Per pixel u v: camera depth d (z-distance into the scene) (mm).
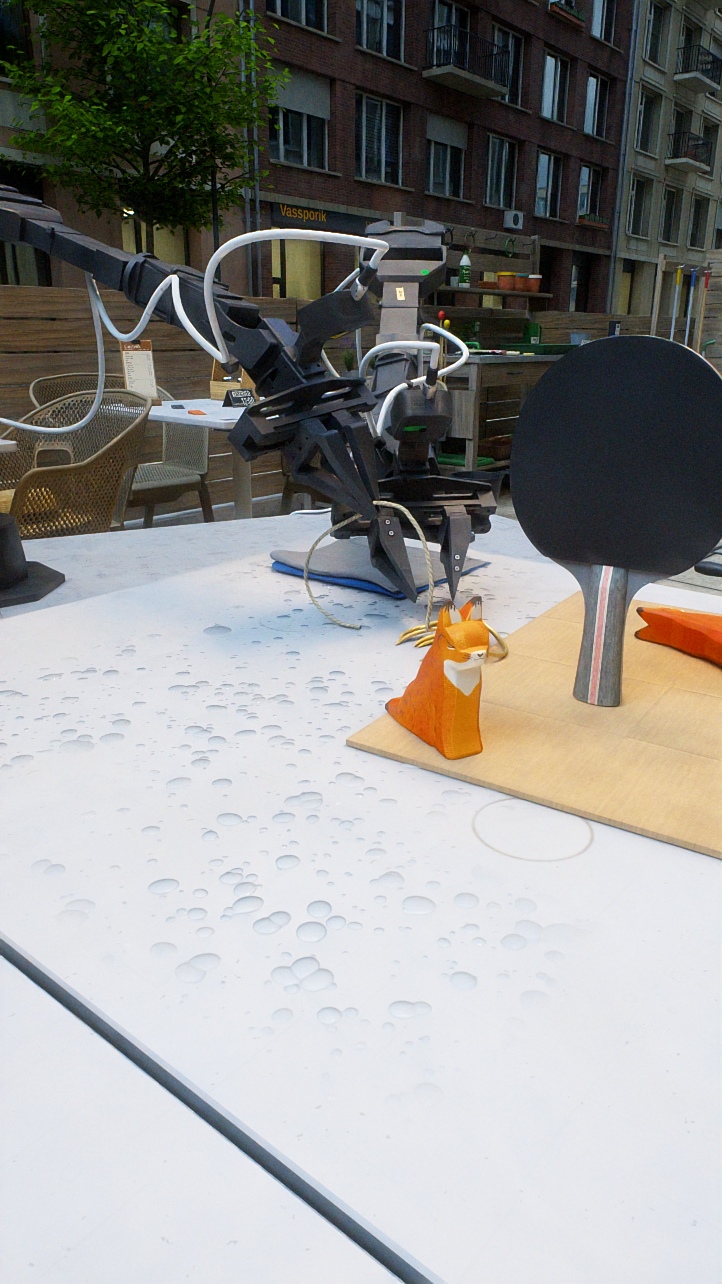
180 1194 272
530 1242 259
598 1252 256
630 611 831
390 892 420
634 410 554
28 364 3618
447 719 536
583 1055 326
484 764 534
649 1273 251
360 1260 253
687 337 8434
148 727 590
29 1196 271
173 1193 272
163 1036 333
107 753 554
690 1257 255
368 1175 279
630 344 544
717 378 524
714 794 502
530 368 5293
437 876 432
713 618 720
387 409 843
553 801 493
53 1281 247
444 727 538
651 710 613
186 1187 274
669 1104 306
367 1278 249
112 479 2397
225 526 1404
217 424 2545
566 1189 275
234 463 3069
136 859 444
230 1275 249
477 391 4905
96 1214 266
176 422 2673
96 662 704
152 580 1100
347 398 789
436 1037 334
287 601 865
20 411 3636
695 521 554
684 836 460
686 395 536
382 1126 296
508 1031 337
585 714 606
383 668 698
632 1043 332
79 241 805
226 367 732
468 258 5356
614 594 591
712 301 8882
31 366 3630
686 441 543
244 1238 259
